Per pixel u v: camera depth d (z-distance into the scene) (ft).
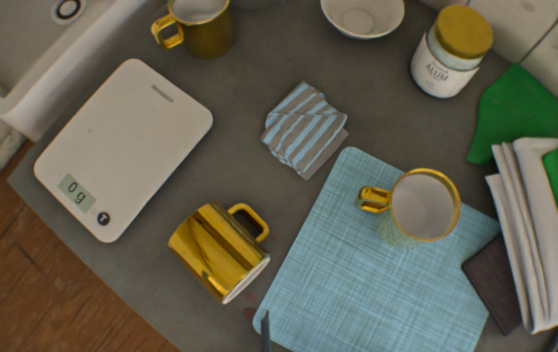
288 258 1.710
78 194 1.732
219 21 1.730
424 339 1.611
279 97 1.910
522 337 1.604
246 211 1.720
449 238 1.723
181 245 1.487
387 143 1.847
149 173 1.757
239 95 1.915
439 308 1.644
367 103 1.900
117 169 1.763
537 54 1.803
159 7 2.250
